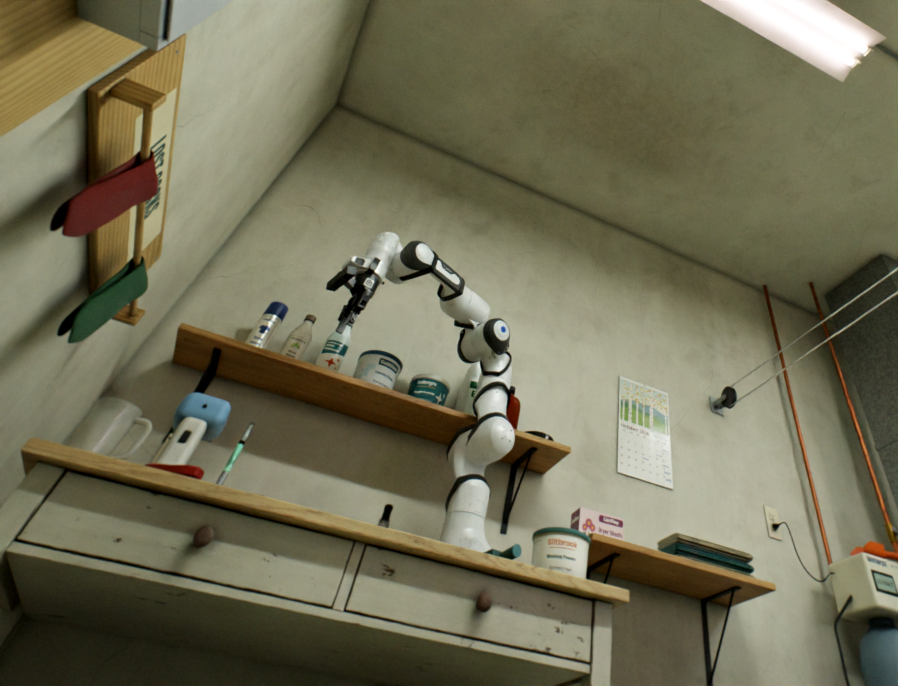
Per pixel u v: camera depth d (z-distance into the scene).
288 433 1.712
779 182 2.905
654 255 3.162
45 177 0.870
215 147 1.498
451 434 1.859
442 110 2.764
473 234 2.624
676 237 3.195
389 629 1.086
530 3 2.399
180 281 1.746
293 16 1.600
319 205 2.330
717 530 2.174
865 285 3.169
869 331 3.011
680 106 2.664
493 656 1.152
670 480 2.220
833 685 1.975
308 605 1.054
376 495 1.710
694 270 3.243
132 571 0.976
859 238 3.110
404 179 2.656
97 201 0.883
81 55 0.788
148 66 0.965
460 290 1.856
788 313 3.393
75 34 0.757
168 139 1.166
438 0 2.416
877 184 2.873
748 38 2.433
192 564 1.016
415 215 2.537
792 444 2.671
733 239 3.176
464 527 1.477
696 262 3.305
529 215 2.897
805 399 2.934
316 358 1.903
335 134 2.645
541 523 1.882
